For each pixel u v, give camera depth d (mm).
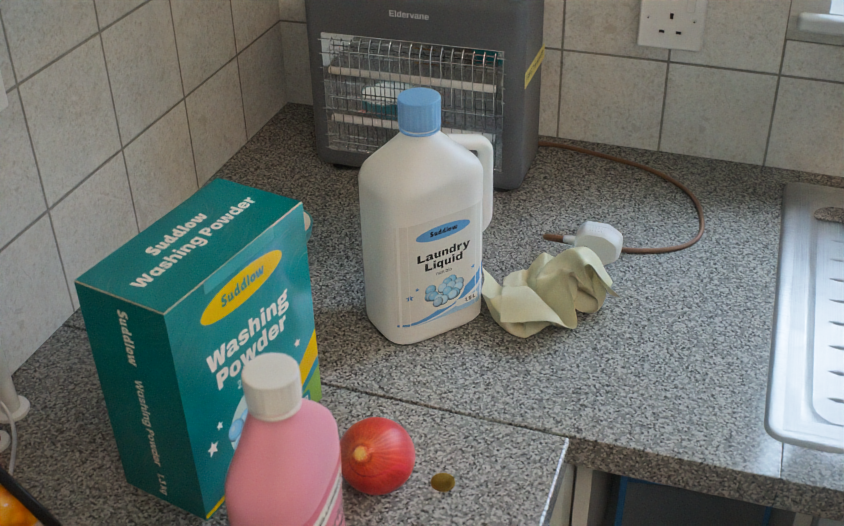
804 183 1371
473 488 930
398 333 1095
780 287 1171
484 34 1248
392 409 1023
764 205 1333
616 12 1375
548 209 1338
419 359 1088
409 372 1070
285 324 939
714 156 1439
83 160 1143
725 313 1140
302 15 1542
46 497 931
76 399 1046
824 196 1344
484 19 1237
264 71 1539
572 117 1482
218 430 884
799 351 1076
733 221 1302
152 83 1252
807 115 1360
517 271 1193
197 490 885
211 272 819
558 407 1019
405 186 1001
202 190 931
